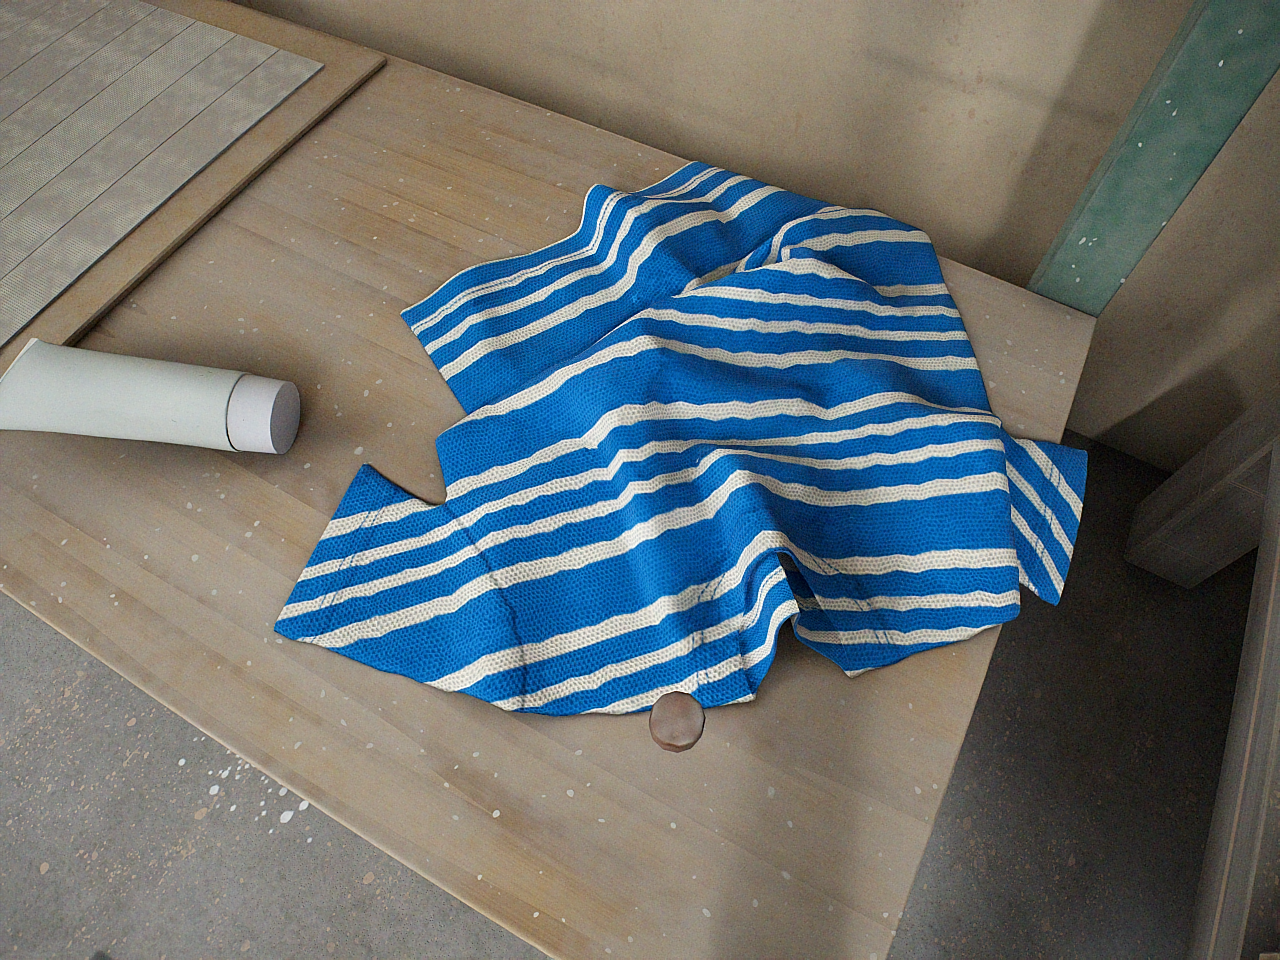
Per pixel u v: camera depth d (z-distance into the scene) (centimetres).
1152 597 64.7
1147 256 55.8
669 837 31.9
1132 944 52.3
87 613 36.0
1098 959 51.9
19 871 53.2
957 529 37.4
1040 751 58.7
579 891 30.9
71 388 37.0
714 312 41.3
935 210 61.6
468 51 71.6
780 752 33.6
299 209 48.7
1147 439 68.8
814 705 34.6
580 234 47.3
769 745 33.8
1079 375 43.5
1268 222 49.6
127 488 39.2
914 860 31.6
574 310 44.6
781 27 55.9
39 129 51.3
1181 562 62.7
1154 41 45.0
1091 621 63.7
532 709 33.7
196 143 50.5
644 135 69.8
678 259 43.7
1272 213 49.1
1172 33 44.2
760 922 30.5
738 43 58.5
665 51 62.0
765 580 34.6
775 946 30.1
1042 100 51.0
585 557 37.3
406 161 50.9
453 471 39.1
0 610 62.5
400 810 32.2
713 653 35.0
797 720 34.3
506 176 50.3
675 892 31.0
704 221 46.0
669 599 35.8
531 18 65.5
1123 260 42.0
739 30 57.6
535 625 35.4
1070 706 60.3
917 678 35.2
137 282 45.4
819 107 59.5
